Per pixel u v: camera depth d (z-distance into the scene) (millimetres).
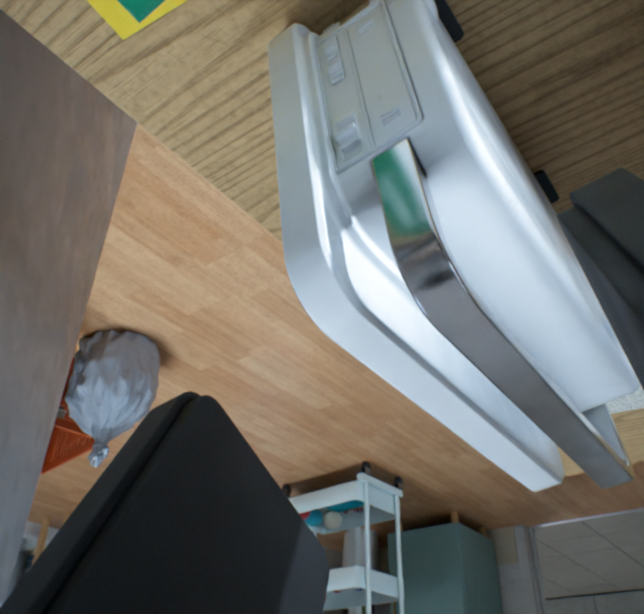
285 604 72
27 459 541
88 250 670
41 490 2912
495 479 2701
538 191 248
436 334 189
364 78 180
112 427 1687
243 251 1490
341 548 3661
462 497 2898
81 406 1677
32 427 543
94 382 1659
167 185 1319
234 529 70
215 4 220
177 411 74
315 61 198
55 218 525
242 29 228
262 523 75
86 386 1661
